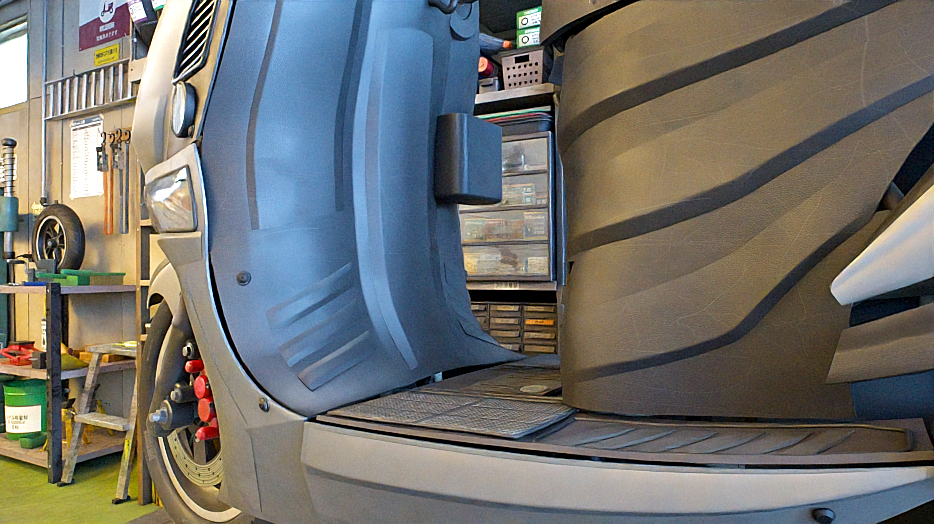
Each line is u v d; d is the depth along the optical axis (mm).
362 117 648
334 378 563
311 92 598
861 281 303
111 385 2976
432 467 411
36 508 2182
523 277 1470
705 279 380
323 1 584
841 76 319
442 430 434
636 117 415
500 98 1524
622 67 419
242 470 572
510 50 1528
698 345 383
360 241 645
